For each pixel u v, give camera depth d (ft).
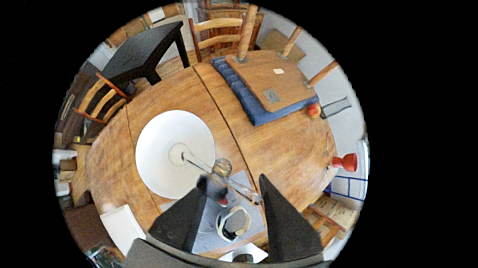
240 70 0.958
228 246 1.128
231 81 1.040
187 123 0.996
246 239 1.118
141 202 1.187
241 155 1.140
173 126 1.032
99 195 1.251
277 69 0.930
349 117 1.167
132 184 1.197
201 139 1.015
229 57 0.966
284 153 1.103
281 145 1.107
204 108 1.163
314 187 1.064
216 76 1.155
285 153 1.103
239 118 1.136
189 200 0.222
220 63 1.043
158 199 1.180
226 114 1.144
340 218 1.525
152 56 1.270
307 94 0.905
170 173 1.088
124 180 1.206
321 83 1.692
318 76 0.600
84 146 4.128
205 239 1.143
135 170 1.195
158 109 1.194
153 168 1.030
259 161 1.120
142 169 0.920
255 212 1.118
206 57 1.520
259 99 0.958
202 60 1.558
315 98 0.960
